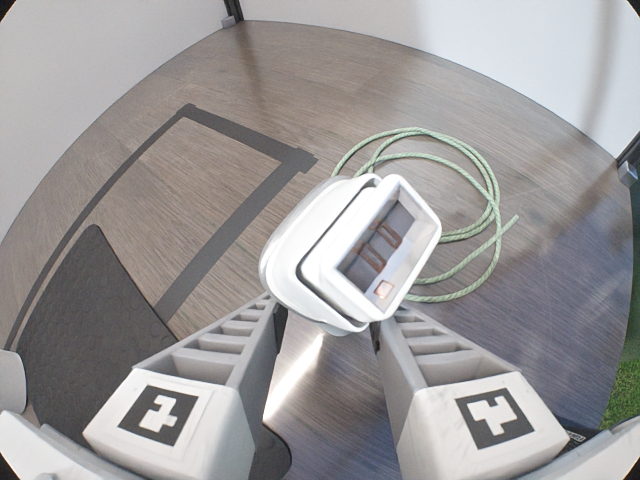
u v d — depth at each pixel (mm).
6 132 251
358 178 70
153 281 245
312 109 335
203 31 525
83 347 210
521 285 208
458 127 302
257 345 66
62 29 246
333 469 159
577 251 213
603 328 171
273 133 320
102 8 287
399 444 52
